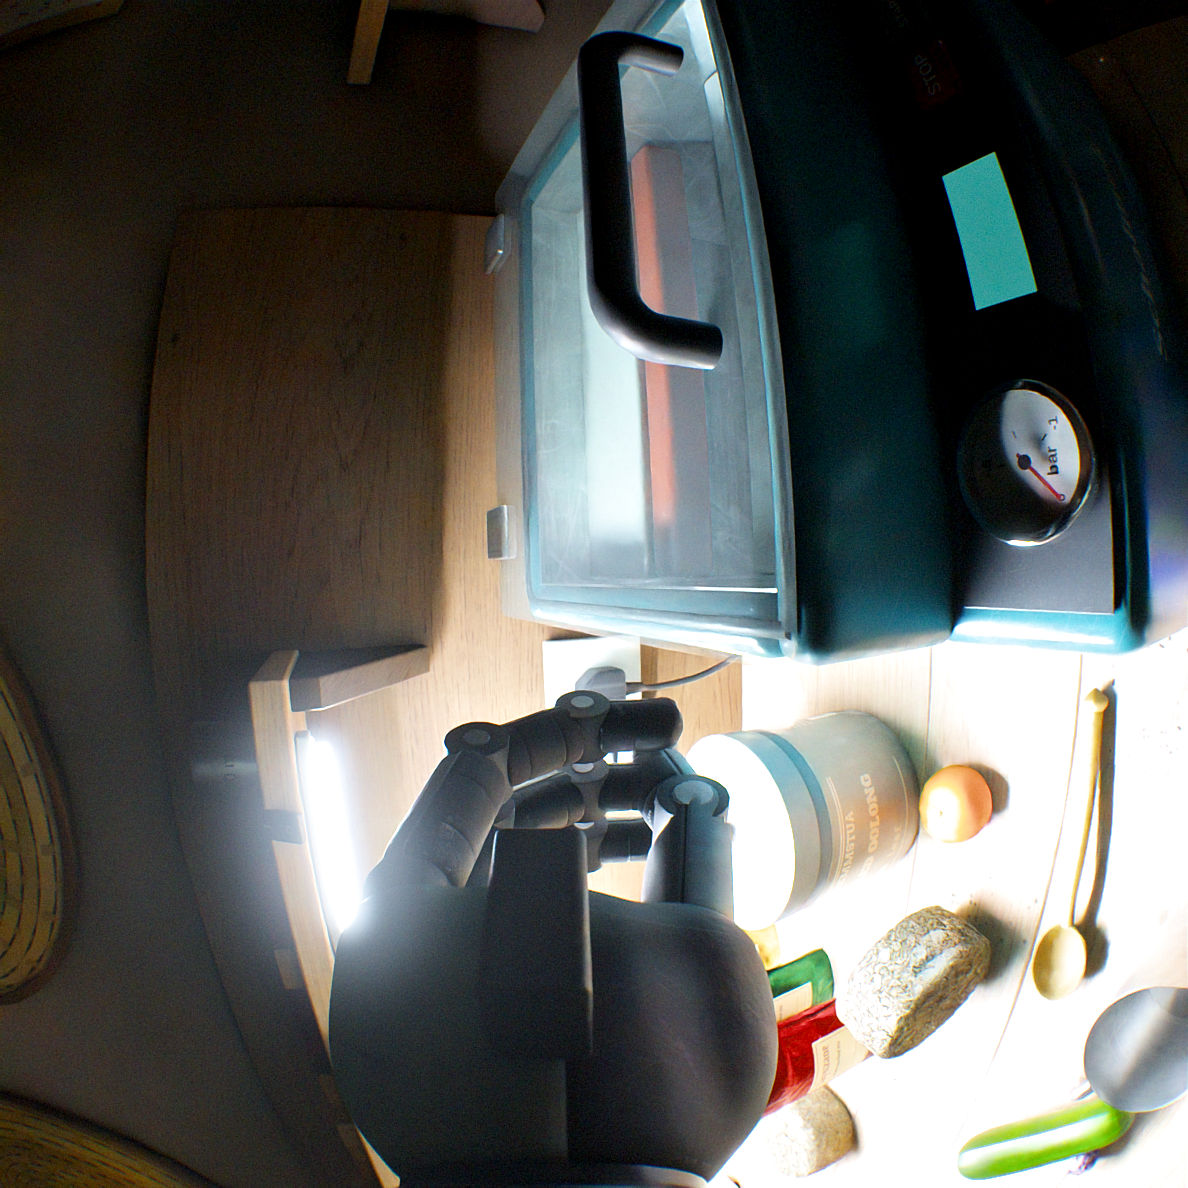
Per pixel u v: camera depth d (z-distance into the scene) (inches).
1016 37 5.03
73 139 13.19
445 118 19.27
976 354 6.86
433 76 18.90
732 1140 3.09
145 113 14.40
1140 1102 5.05
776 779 14.46
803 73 6.72
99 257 14.68
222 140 15.98
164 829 16.44
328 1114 17.31
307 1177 17.38
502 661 20.03
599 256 6.11
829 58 6.99
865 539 6.91
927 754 15.58
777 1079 13.77
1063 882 11.03
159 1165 13.67
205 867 16.22
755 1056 3.53
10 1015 12.60
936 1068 13.50
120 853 15.72
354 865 18.18
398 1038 3.35
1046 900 11.50
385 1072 3.24
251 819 16.89
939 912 12.97
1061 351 5.65
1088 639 5.82
